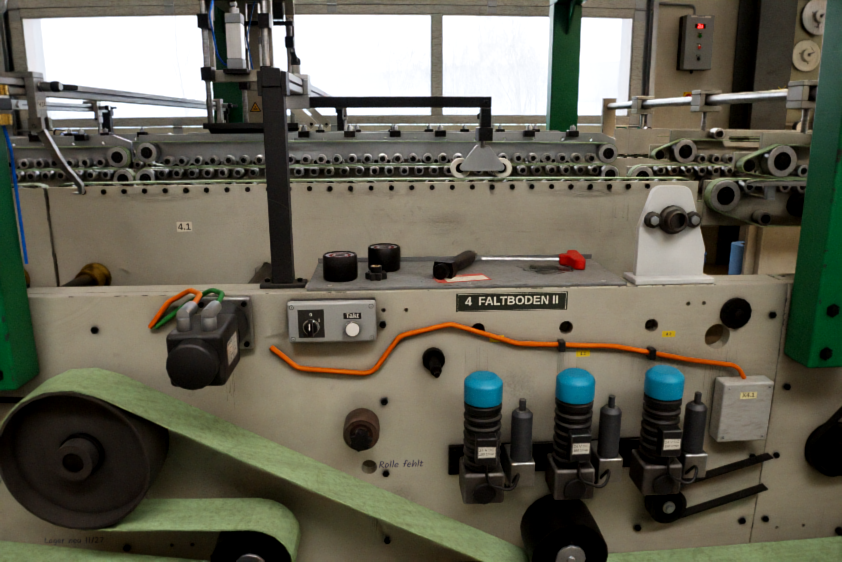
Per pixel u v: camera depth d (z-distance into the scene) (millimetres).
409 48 4030
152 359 1092
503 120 4164
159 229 1406
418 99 1337
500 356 1133
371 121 4110
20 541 1159
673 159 1966
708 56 4224
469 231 1454
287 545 1047
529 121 4176
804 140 1479
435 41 4019
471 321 1114
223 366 908
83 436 999
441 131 1908
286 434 1142
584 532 1114
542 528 1086
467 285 1104
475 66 4083
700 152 1976
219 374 907
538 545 1072
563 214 1459
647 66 4110
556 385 1074
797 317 1121
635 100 2415
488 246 1465
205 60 1807
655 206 1118
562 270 1208
